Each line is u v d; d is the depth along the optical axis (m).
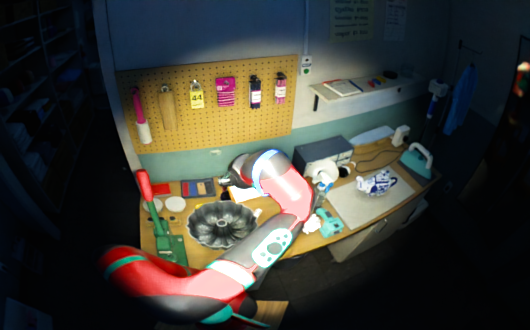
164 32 0.921
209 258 0.707
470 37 1.003
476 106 0.958
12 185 1.050
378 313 0.405
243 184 0.615
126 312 0.705
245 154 0.649
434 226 1.031
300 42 1.031
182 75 0.972
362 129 1.304
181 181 1.155
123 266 0.255
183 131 1.060
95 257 0.265
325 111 1.188
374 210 0.802
